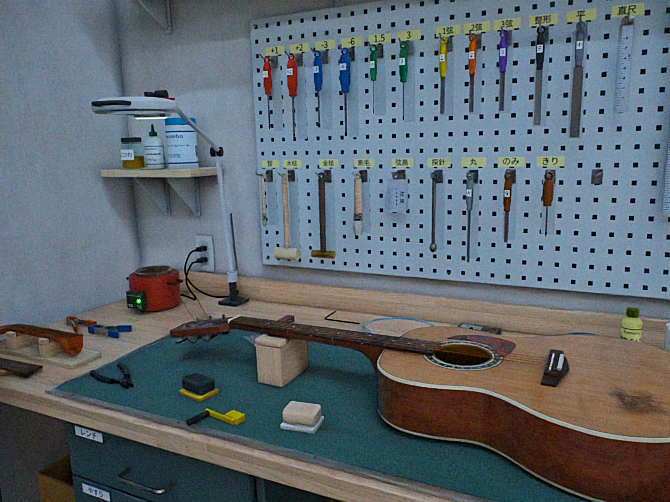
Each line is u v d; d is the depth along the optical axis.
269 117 1.541
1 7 1.465
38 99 1.575
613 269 1.264
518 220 1.337
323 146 1.533
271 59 1.532
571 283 1.310
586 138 1.238
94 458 1.098
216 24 1.641
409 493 0.767
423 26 1.351
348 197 1.528
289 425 0.933
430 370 0.909
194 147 1.661
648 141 1.186
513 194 1.331
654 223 1.210
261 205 1.661
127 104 1.019
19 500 1.599
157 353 1.299
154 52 1.763
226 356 1.269
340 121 1.496
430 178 1.415
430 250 1.398
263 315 1.582
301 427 0.926
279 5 1.538
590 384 0.842
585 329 1.316
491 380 0.865
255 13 1.576
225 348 1.319
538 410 0.766
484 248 1.387
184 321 1.547
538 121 1.234
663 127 1.170
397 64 1.397
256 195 1.692
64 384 1.139
